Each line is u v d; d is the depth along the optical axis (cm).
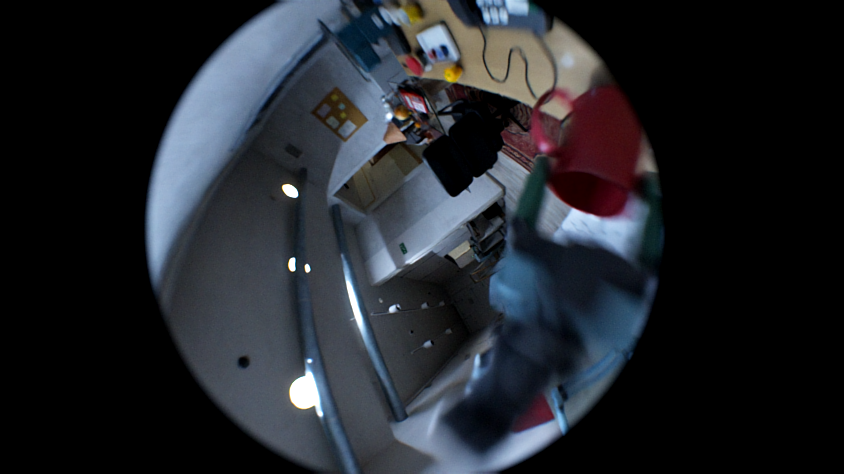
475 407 7.0
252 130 118.9
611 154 6.3
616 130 5.9
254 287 114.2
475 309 707.6
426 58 45.6
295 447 50.7
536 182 11.1
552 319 6.2
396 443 91.9
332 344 144.1
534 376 5.0
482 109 104.6
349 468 50.1
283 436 52.0
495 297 680.3
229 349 67.4
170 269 42.0
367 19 34.2
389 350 263.7
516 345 6.5
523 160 171.0
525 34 15.6
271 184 206.5
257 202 167.9
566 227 41.5
